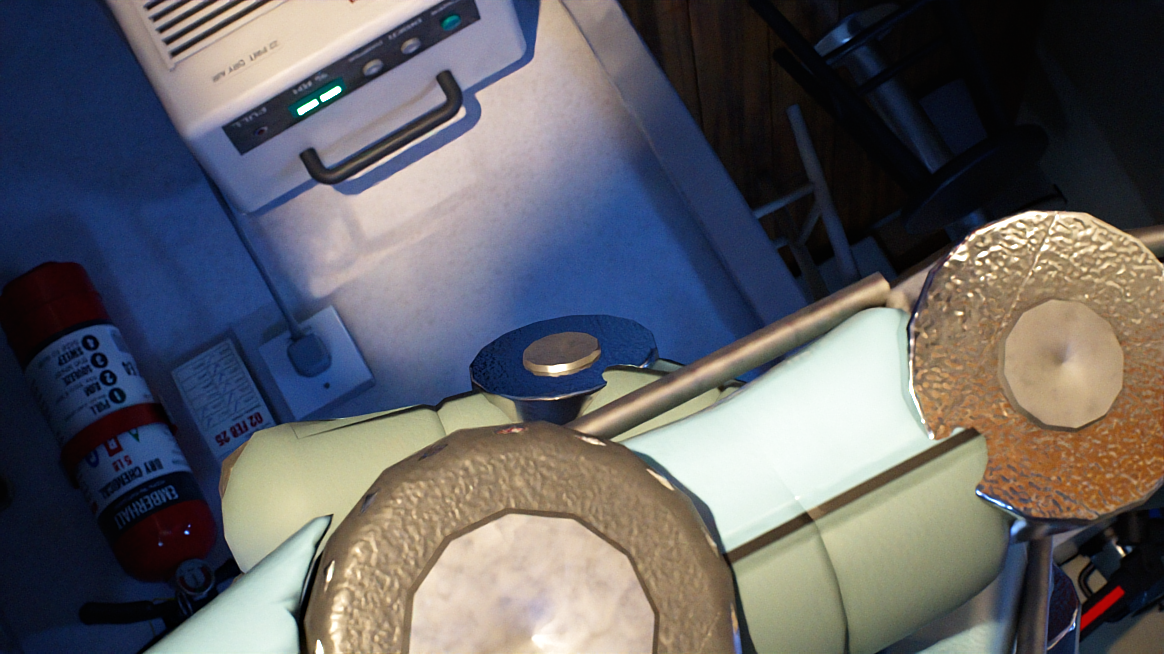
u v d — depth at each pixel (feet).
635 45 7.338
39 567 7.176
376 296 7.294
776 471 0.413
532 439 0.392
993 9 14.856
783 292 7.071
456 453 0.390
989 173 12.427
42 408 7.010
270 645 0.384
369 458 0.588
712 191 7.181
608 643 0.386
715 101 13.646
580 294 7.224
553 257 7.265
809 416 0.416
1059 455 0.414
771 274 7.090
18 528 7.217
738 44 13.002
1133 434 0.417
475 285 7.268
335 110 6.888
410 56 6.820
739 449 0.414
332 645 0.381
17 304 7.023
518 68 7.448
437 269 7.296
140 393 6.988
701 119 13.824
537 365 0.604
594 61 7.427
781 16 12.441
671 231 7.247
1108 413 0.417
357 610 0.382
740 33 12.864
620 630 0.386
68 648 7.096
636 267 7.228
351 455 0.589
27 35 7.676
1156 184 14.410
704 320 7.159
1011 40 15.618
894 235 18.050
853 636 0.417
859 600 0.409
